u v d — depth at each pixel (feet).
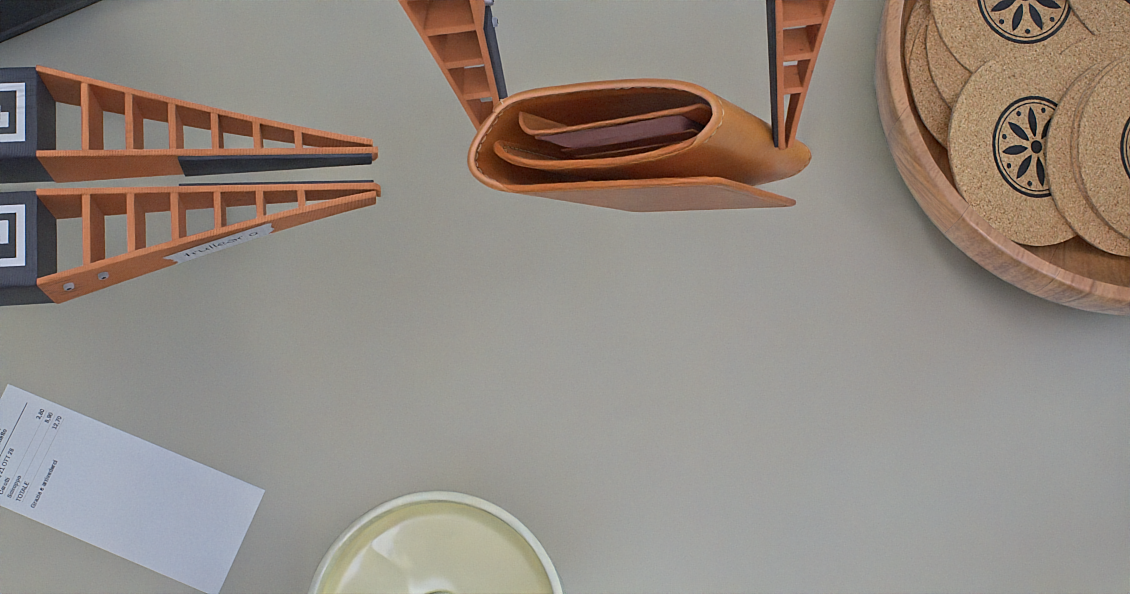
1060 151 2.108
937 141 2.213
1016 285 2.090
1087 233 2.119
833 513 2.156
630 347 2.228
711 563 2.137
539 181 1.230
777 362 2.221
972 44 2.162
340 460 2.182
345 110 2.340
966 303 2.245
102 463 2.181
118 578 2.135
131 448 2.187
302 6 2.391
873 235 2.277
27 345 2.233
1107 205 2.109
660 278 2.259
